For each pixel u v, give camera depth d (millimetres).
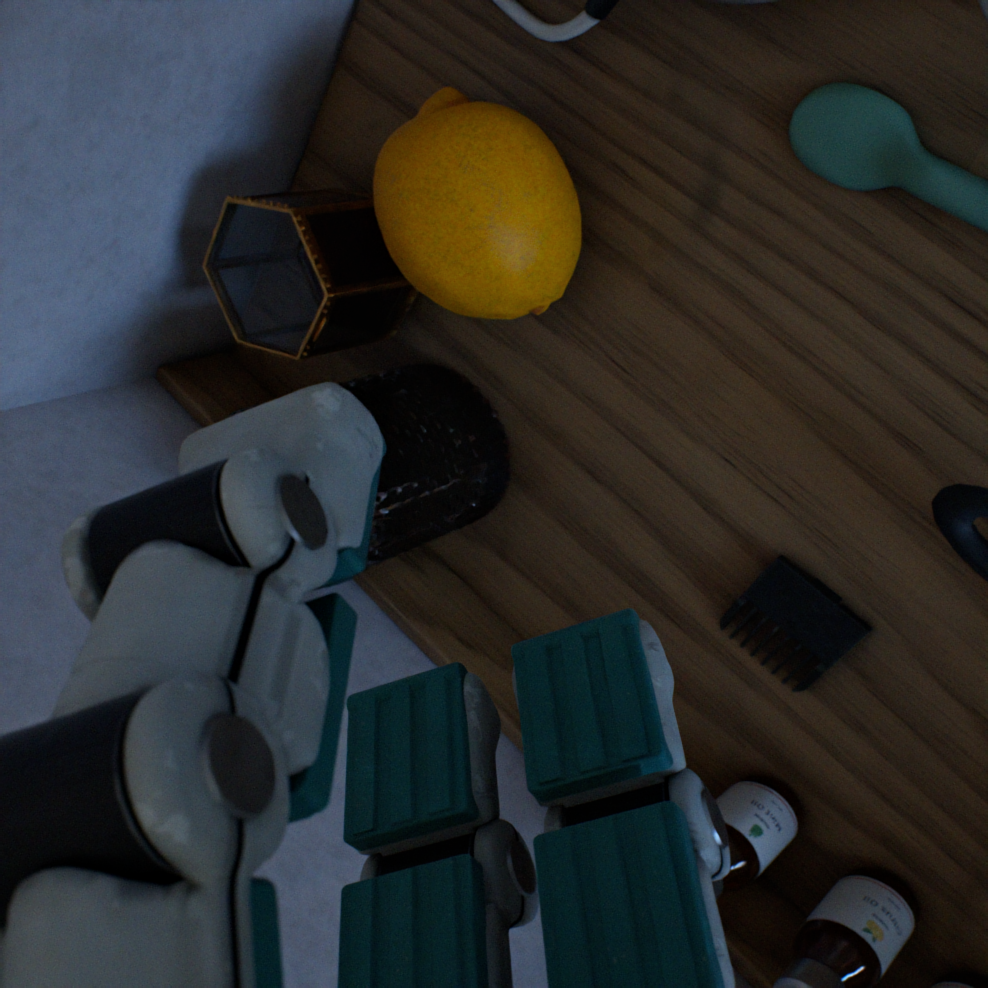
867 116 346
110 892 66
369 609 528
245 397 587
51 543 484
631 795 135
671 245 412
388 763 148
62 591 468
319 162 514
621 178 416
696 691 480
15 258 459
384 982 125
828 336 386
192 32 429
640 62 395
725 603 454
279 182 532
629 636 145
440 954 124
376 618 526
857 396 387
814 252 378
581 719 138
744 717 468
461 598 541
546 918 123
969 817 416
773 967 457
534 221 390
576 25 384
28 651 441
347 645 96
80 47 401
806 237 378
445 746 145
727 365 415
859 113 347
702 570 455
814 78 358
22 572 467
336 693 91
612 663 143
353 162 501
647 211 414
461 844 140
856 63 349
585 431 469
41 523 489
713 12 372
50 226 458
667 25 384
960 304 354
